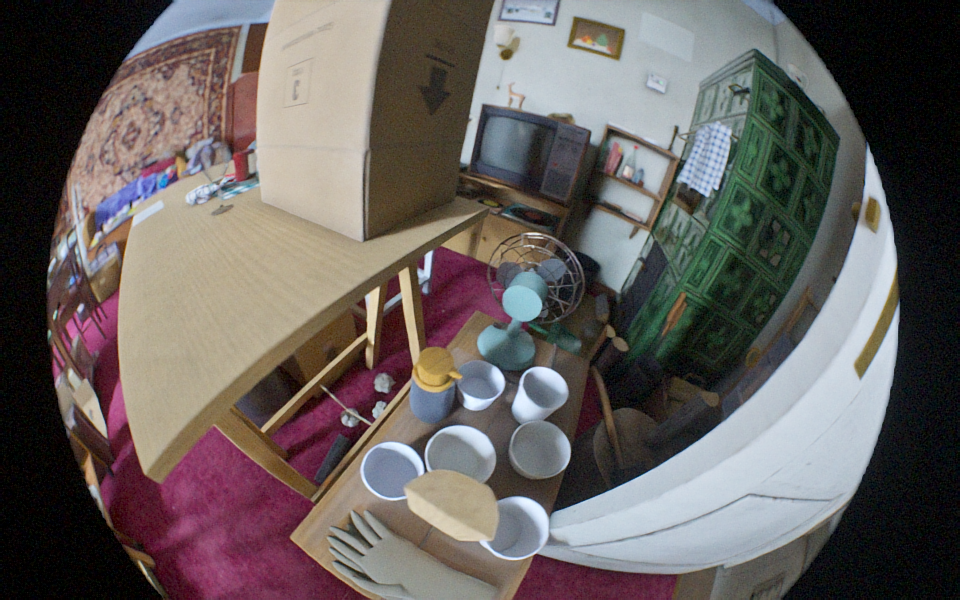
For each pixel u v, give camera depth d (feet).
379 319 2.792
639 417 2.070
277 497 1.780
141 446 0.200
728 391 2.598
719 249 2.203
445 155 1.404
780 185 1.306
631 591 1.336
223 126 7.470
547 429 1.519
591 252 5.743
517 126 3.816
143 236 0.851
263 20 4.338
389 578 0.735
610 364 3.728
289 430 2.441
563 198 4.151
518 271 1.904
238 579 0.738
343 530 0.892
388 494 1.139
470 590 0.747
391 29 0.583
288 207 1.298
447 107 1.173
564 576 1.654
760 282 2.008
